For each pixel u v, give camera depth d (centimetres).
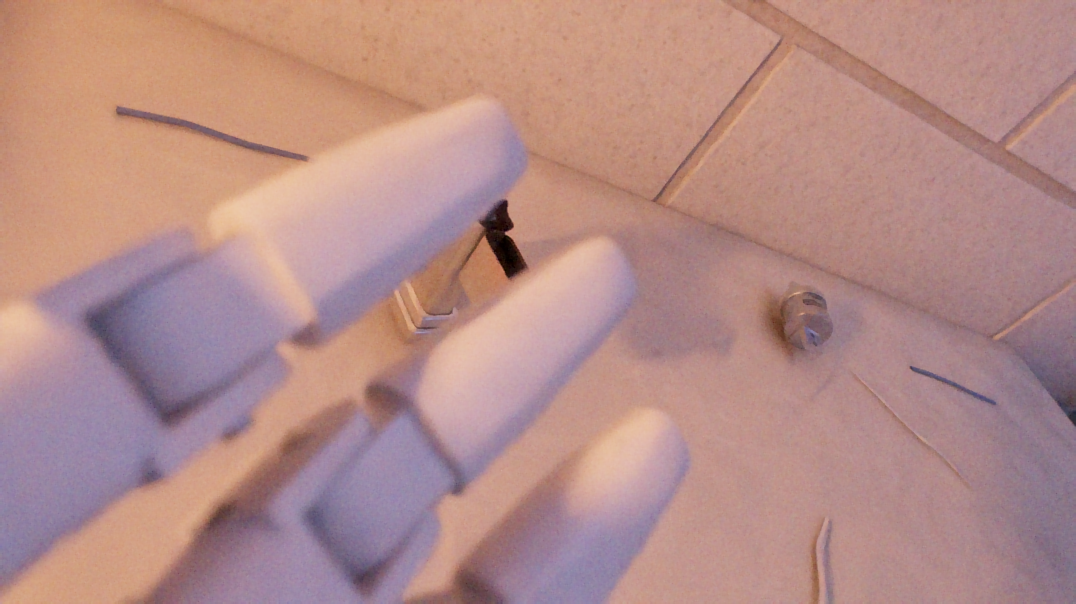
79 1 32.1
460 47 39.4
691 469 32.0
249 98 33.7
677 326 39.7
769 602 28.9
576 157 45.8
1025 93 47.2
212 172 29.2
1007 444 52.1
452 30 38.6
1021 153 51.0
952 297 62.2
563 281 7.6
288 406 23.6
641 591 25.9
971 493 44.1
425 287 28.2
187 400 5.0
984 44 44.0
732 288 46.3
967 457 47.3
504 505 25.4
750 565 29.8
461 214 6.6
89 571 17.6
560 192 43.2
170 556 18.8
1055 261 60.6
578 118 43.8
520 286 7.5
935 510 40.5
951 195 53.1
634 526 7.5
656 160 46.9
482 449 6.6
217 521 5.3
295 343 6.3
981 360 61.5
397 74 40.0
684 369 37.1
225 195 28.7
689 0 39.3
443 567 22.6
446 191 6.5
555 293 7.4
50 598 16.9
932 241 56.5
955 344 60.9
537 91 42.0
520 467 27.0
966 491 44.0
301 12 36.8
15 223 23.0
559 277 7.6
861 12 41.3
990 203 54.3
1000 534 42.5
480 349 6.8
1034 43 44.5
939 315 63.8
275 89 35.3
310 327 5.8
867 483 38.8
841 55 43.6
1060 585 42.1
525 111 42.9
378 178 6.1
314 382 24.8
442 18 38.1
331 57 38.8
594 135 44.8
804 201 51.4
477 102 7.0
